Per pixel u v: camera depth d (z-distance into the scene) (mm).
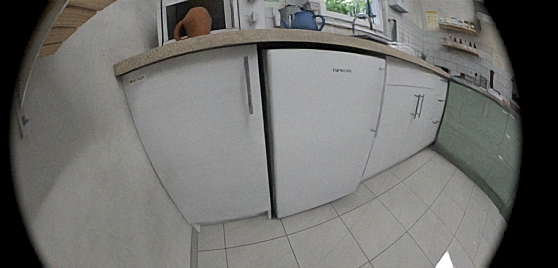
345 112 566
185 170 534
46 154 67
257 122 519
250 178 622
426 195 703
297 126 542
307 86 482
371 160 796
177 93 411
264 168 615
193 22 373
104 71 246
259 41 376
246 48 403
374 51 476
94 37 169
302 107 513
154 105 405
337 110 552
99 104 239
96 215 171
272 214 857
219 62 404
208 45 350
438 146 1055
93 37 166
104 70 245
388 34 1027
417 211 631
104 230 177
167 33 457
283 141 556
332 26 927
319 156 635
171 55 333
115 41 267
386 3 854
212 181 585
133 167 372
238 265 585
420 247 424
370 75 516
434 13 698
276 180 640
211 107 458
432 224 497
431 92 722
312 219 794
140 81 358
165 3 387
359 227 685
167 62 361
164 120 435
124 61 291
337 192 808
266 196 695
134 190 350
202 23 387
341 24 905
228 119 490
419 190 767
